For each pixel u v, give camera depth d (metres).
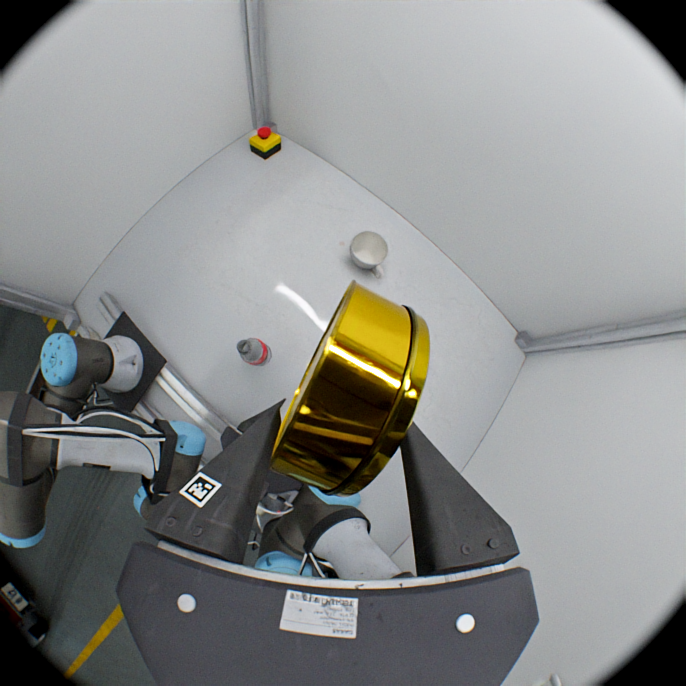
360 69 0.320
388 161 0.508
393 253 0.624
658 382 0.225
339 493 0.143
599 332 0.401
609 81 0.091
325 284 0.586
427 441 0.120
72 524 0.930
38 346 1.056
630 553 0.120
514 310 0.613
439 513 0.080
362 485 0.131
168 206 0.547
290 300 0.569
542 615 0.158
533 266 0.459
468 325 0.636
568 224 0.320
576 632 0.096
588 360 0.427
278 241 0.581
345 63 0.320
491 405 0.622
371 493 0.545
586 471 0.284
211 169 0.578
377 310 0.146
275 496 0.322
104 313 0.454
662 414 0.193
